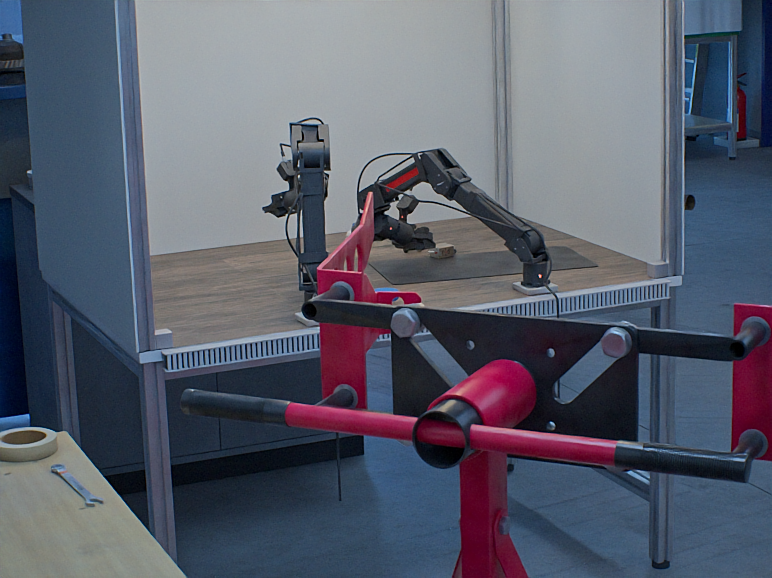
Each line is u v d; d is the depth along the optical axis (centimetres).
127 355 406.5
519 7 509.9
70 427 485.1
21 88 546.1
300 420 244.2
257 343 400.7
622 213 471.6
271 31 491.0
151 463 400.1
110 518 263.2
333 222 510.5
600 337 248.0
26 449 289.0
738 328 251.3
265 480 544.1
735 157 1086.4
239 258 482.7
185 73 483.2
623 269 456.4
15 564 246.3
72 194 430.5
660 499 461.2
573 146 491.4
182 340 401.5
